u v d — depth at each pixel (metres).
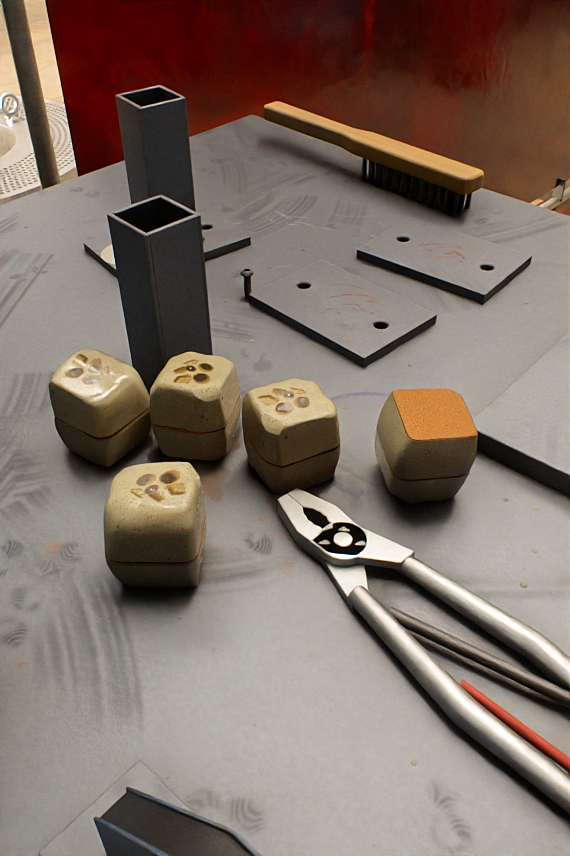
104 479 0.465
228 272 0.652
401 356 0.556
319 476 0.452
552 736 0.339
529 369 0.517
